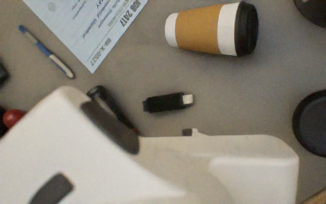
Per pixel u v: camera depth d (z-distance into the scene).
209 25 0.344
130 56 0.451
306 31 0.363
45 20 0.501
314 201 0.377
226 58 0.400
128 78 0.456
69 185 0.113
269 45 0.380
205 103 0.416
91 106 0.127
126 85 0.458
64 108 0.115
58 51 0.498
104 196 0.112
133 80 0.453
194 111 0.423
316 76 0.364
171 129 0.438
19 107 0.540
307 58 0.366
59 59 0.499
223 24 0.336
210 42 0.351
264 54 0.383
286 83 0.377
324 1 0.347
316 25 0.359
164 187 0.110
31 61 0.521
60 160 0.115
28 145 0.117
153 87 0.442
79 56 0.483
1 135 0.537
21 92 0.535
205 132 0.420
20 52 0.528
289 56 0.373
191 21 0.357
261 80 0.387
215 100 0.411
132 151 0.118
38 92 0.521
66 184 0.113
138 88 0.451
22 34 0.522
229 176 0.180
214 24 0.341
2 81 0.544
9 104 0.548
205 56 0.410
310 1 0.353
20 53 0.528
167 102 0.419
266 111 0.388
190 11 0.367
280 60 0.377
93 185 0.113
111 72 0.465
